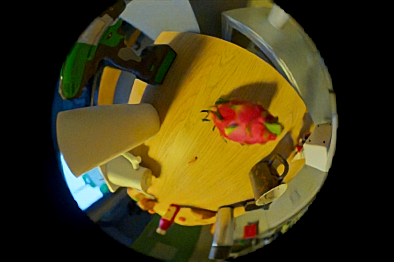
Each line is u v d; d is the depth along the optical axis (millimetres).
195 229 761
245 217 576
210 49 147
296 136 116
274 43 110
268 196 94
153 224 610
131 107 144
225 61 145
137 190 238
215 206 236
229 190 201
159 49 119
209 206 244
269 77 123
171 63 170
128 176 190
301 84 108
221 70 153
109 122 86
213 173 202
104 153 72
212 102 171
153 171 273
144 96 216
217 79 159
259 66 125
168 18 153
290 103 114
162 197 320
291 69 115
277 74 113
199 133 191
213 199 227
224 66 149
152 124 186
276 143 142
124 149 117
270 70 118
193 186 233
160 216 858
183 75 176
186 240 433
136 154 283
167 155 231
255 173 143
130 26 947
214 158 193
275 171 107
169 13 121
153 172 275
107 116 85
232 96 158
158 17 142
